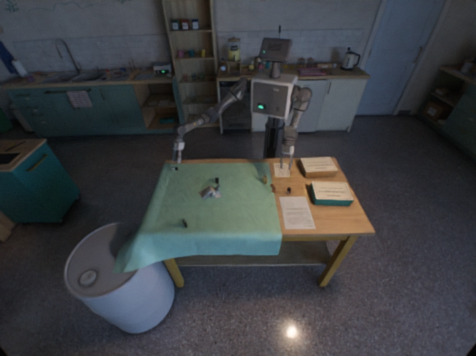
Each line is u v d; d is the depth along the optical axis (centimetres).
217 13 291.4
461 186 254.8
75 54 324.0
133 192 260.8
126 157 313.9
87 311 165.6
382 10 286.4
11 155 184.2
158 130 357.0
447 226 214.5
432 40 308.9
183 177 152.4
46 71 340.3
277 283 178.7
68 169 296.8
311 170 145.5
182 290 176.2
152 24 299.7
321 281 170.9
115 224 139.8
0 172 172.9
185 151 321.1
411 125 362.4
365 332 151.8
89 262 120.3
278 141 197.1
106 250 125.6
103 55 325.3
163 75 307.6
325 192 130.4
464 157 295.6
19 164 179.0
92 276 113.9
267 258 164.4
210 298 171.3
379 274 181.6
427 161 290.9
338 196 127.7
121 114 331.9
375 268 185.5
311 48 318.8
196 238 117.9
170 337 152.5
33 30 302.7
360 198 245.0
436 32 302.0
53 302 170.7
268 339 150.5
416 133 343.6
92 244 128.7
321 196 128.1
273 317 160.4
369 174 274.4
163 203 134.8
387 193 249.6
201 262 163.2
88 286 110.8
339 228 118.5
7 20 292.5
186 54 318.3
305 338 150.3
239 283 179.5
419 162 289.7
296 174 152.0
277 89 147.1
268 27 302.1
